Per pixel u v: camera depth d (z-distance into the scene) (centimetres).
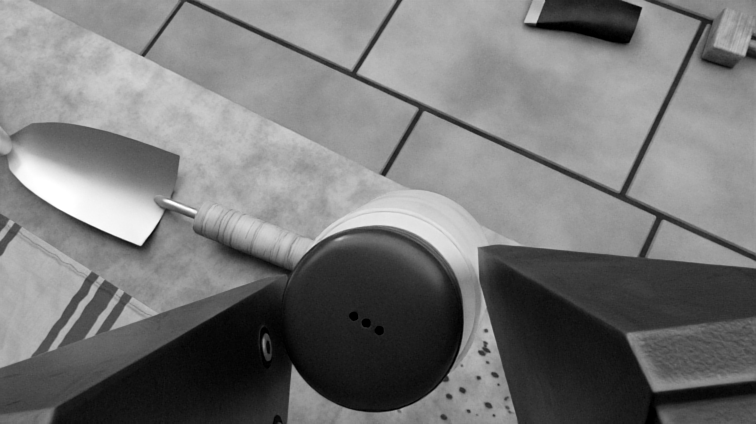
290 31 152.6
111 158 46.5
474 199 133.4
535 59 142.8
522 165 134.8
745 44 132.2
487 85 142.0
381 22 150.7
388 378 11.3
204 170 46.9
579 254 9.2
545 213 130.7
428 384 11.3
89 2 162.3
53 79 51.1
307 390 40.8
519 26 146.1
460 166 136.2
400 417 39.6
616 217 128.8
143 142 48.3
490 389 39.6
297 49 151.4
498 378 39.7
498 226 130.9
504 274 9.8
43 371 6.2
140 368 6.1
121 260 45.2
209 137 47.8
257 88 148.3
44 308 44.6
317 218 44.6
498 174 134.7
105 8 161.1
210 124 48.1
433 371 11.2
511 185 133.6
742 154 130.3
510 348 10.4
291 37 152.0
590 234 128.2
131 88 50.0
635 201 129.9
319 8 153.9
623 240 127.1
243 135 47.5
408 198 17.3
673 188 129.5
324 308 11.5
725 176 129.2
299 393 40.8
